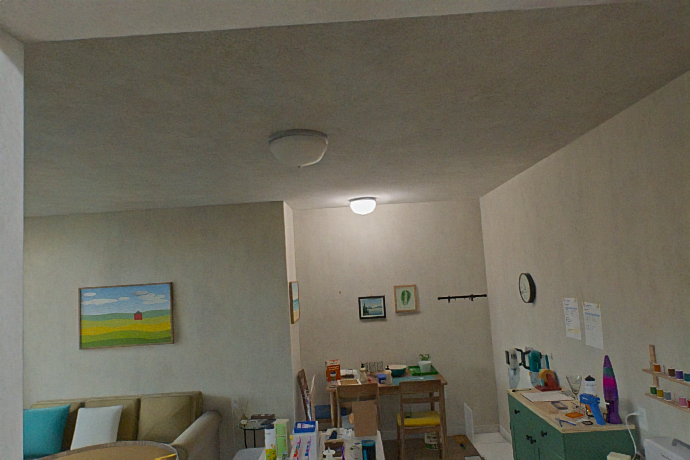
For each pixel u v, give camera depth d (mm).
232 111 2149
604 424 2563
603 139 2699
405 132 2639
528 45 1686
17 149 529
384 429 5089
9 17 499
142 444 848
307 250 5283
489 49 1698
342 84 1925
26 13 494
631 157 2446
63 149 2556
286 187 3990
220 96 1969
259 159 3022
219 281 4575
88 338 4516
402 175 3798
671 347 2230
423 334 5178
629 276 2531
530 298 3869
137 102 1977
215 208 4643
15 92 532
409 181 4067
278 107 2136
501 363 4879
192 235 4621
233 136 2516
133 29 537
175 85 1834
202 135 2466
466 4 529
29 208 4209
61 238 4636
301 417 4962
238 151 2808
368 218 5307
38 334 4550
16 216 521
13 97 528
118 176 3237
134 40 1484
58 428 4020
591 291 2944
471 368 5137
